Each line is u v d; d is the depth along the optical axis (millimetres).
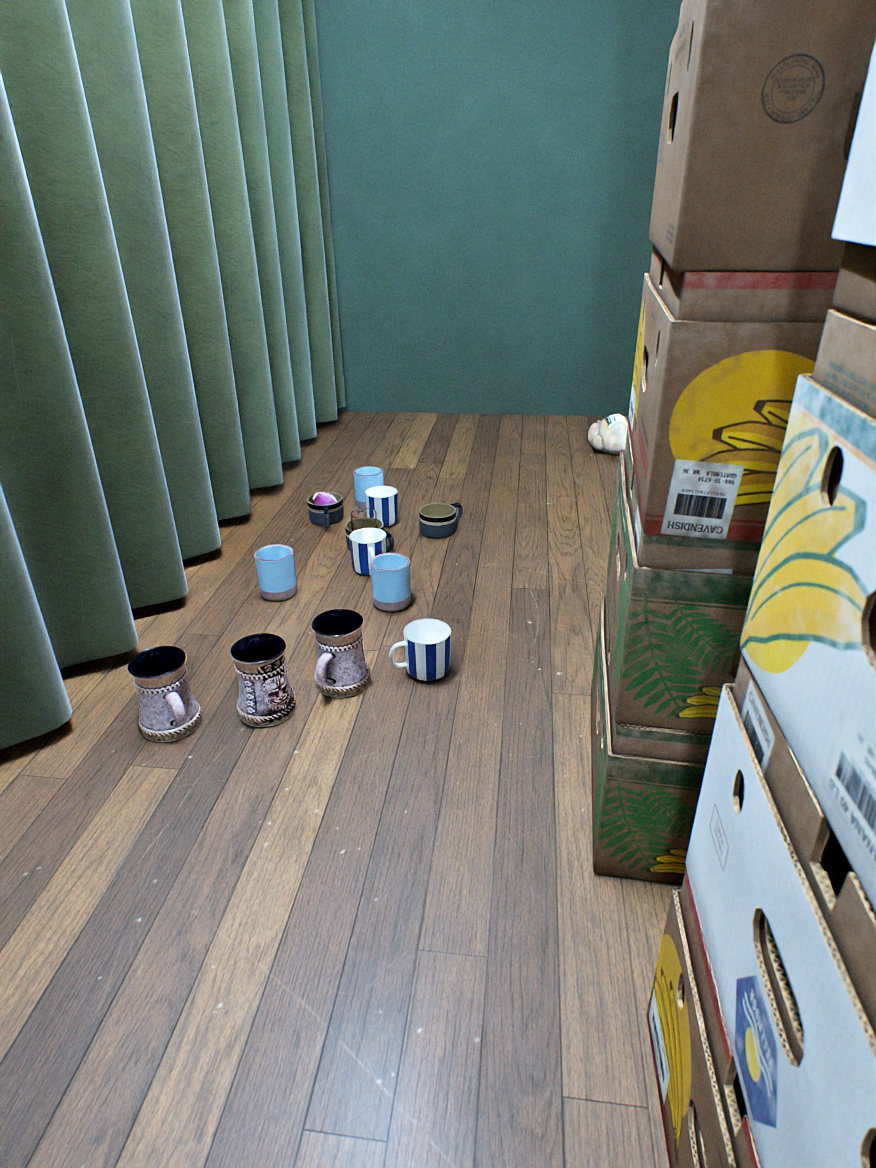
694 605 759
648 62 2292
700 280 619
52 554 1254
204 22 1623
